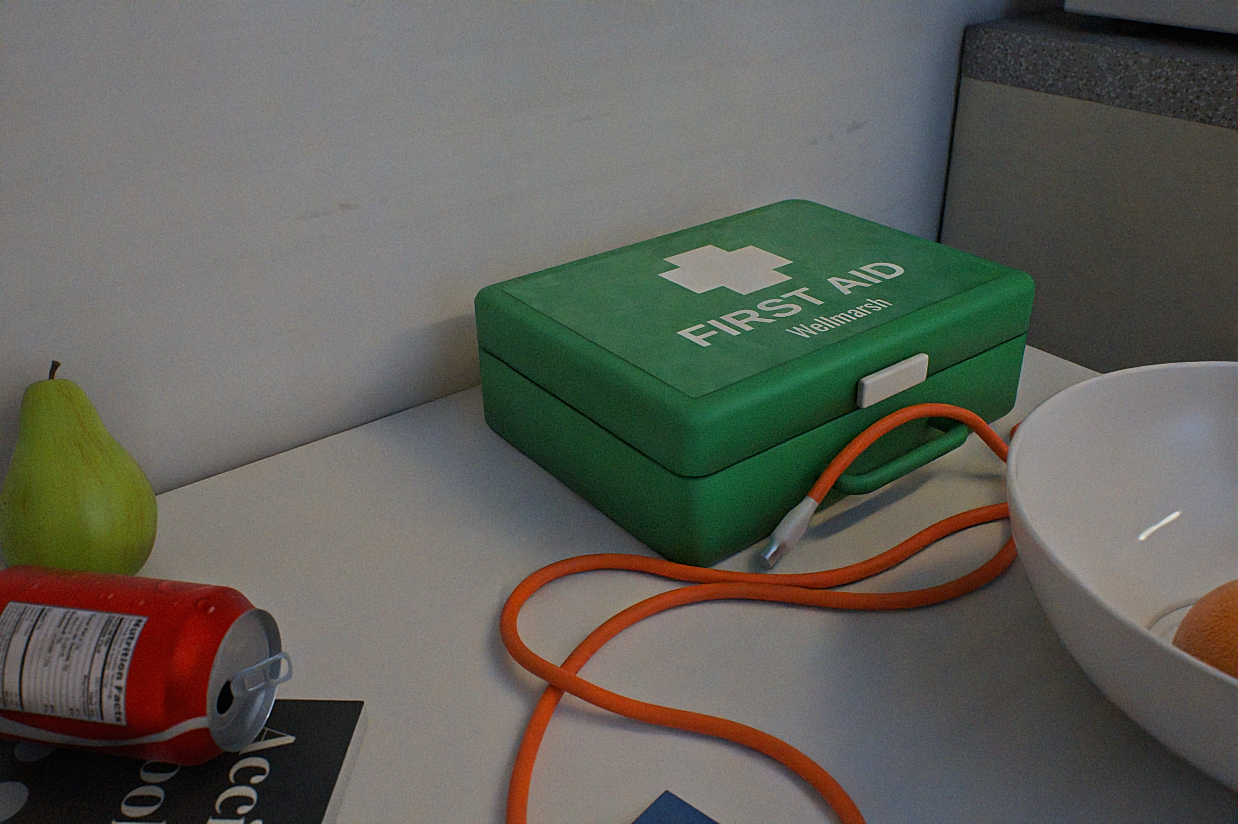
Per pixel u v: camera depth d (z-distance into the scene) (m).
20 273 0.525
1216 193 0.765
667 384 0.516
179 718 0.381
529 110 0.665
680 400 0.502
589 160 0.707
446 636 0.496
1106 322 0.864
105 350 0.563
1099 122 0.818
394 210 0.635
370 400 0.674
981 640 0.487
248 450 0.635
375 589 0.527
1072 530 0.480
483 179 0.664
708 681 0.467
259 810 0.395
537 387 0.590
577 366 0.548
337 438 0.656
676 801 0.405
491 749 0.436
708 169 0.774
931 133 0.913
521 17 0.638
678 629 0.497
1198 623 0.401
